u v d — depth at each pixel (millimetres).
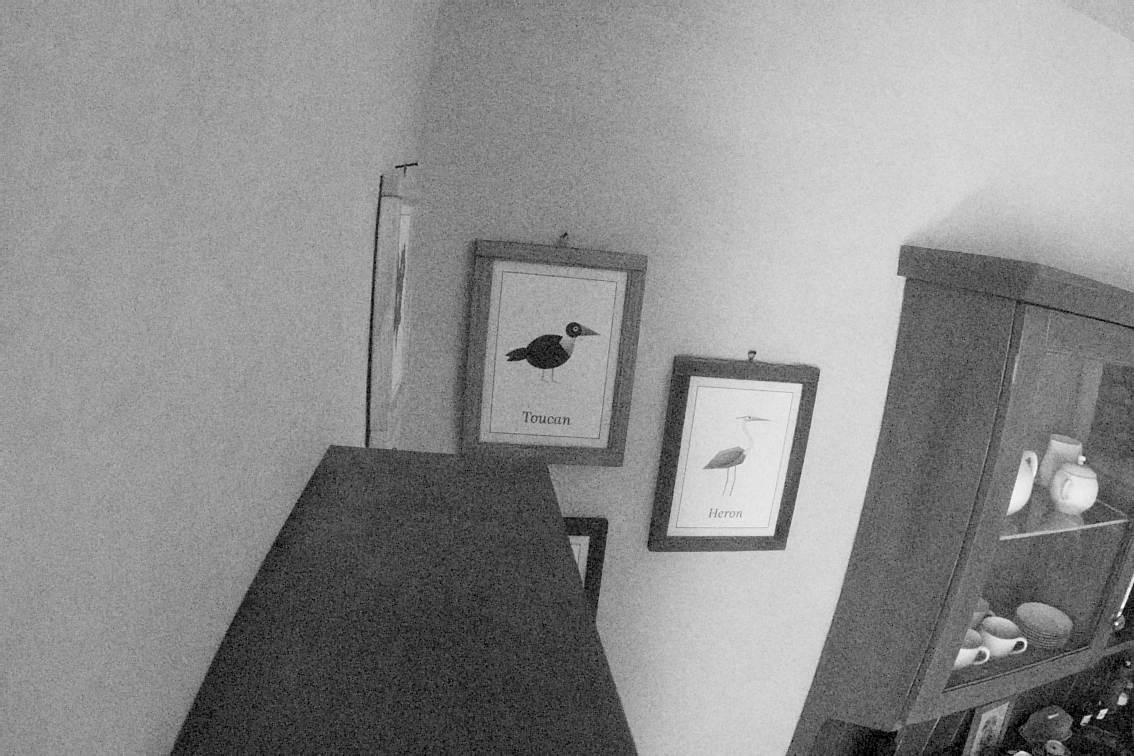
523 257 912
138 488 149
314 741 172
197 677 180
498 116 883
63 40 87
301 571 270
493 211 911
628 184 931
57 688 96
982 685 885
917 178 997
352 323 491
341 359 456
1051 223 1062
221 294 209
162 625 158
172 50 136
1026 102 1001
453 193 897
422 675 216
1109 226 1092
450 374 950
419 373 942
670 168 935
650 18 882
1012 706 1228
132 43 114
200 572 194
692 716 1157
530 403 963
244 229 226
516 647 241
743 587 1106
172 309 168
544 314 939
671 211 949
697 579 1087
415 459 424
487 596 275
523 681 221
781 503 1062
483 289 912
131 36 112
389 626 242
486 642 242
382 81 489
